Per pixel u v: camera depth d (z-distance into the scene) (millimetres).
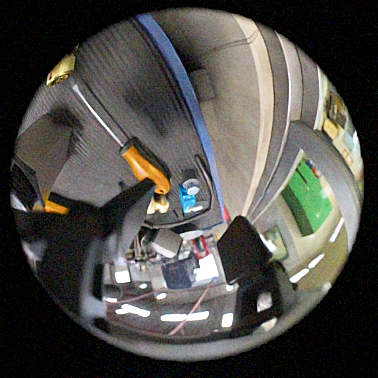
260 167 210
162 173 138
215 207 332
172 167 164
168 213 264
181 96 88
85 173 120
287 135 109
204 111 353
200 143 142
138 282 17410
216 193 264
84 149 94
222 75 125
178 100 91
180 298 9704
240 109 153
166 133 119
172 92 83
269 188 227
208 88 189
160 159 146
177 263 7330
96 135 90
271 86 72
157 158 144
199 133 122
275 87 69
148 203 61
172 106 95
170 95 85
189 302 9030
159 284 11707
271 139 144
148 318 4884
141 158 113
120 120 90
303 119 75
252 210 393
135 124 99
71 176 111
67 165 95
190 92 81
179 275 6702
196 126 114
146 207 60
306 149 80
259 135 144
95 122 78
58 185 107
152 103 87
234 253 53
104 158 116
